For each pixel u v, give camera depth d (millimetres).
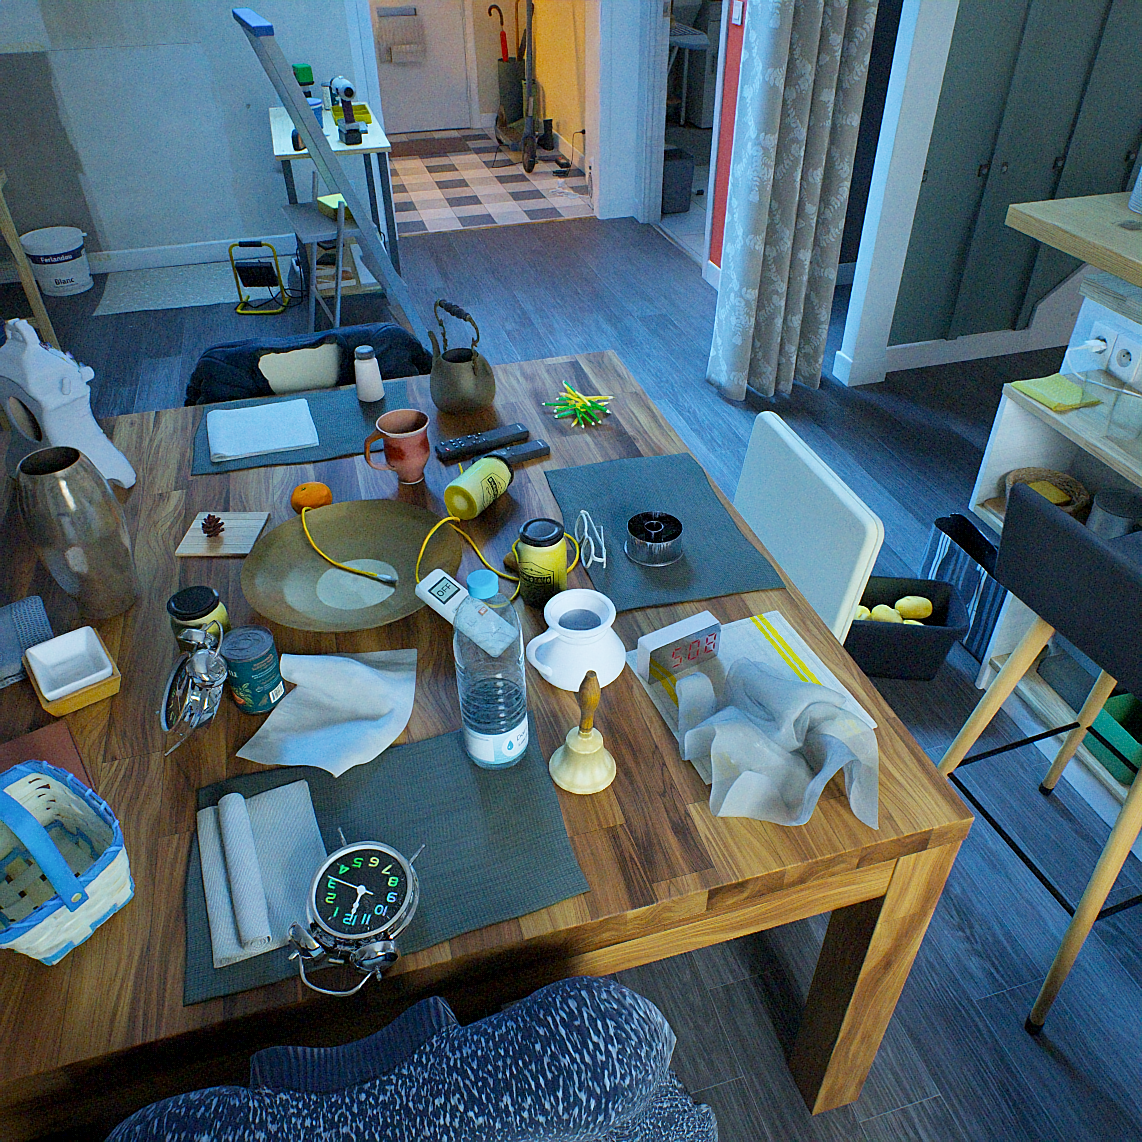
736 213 3154
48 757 1141
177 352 3937
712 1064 1586
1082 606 1313
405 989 948
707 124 7053
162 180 4564
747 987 1693
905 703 2257
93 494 1260
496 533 1536
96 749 1169
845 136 2989
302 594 1398
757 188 3011
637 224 5251
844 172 3047
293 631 1345
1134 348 1920
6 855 1008
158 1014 898
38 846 817
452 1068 787
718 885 1005
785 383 3482
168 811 1091
